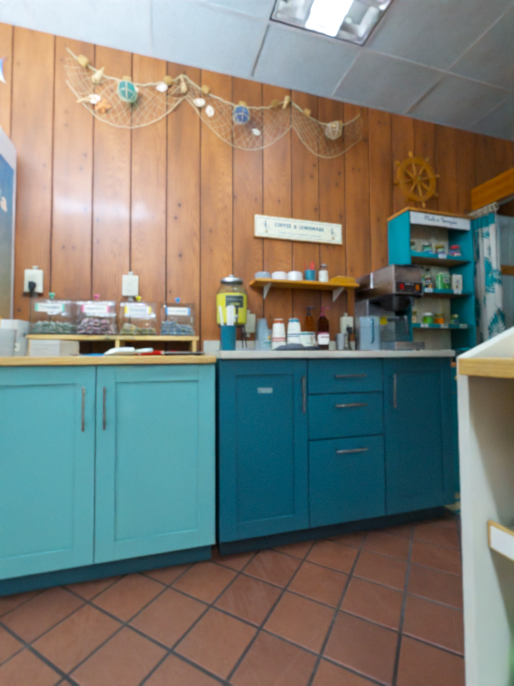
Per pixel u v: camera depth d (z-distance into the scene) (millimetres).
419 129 2495
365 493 1595
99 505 1270
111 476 1286
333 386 1570
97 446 1277
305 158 2217
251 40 1867
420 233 2422
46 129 1788
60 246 1785
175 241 1956
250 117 2119
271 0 1652
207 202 2019
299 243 2180
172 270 1945
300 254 2179
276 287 2124
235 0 1656
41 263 1756
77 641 1025
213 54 1952
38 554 1208
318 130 2261
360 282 2164
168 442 1358
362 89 2218
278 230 2122
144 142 1929
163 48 1911
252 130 2067
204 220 2010
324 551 1485
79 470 1256
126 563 1339
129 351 1523
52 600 1197
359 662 950
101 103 1821
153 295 1910
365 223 2329
